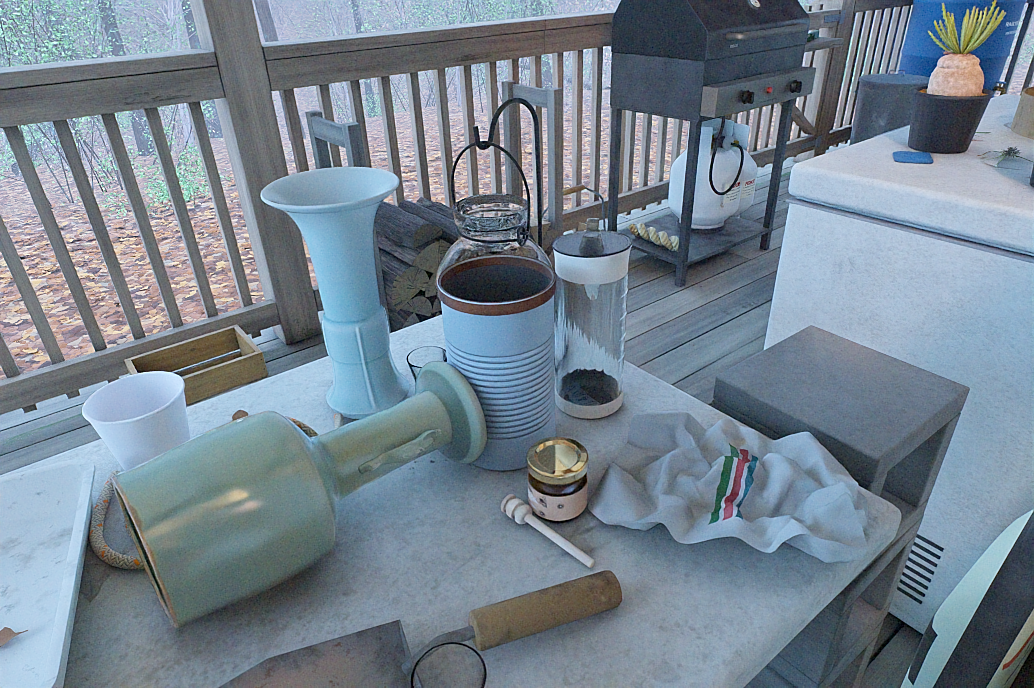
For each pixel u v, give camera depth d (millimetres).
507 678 460
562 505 567
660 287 2712
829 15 3696
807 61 3831
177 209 2035
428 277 2173
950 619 840
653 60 2434
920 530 1193
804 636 778
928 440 734
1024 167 1082
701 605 506
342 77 2155
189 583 443
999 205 933
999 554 886
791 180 1164
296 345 2398
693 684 451
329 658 459
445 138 2522
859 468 634
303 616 510
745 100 2351
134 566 550
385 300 2128
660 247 2811
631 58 2511
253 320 2282
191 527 443
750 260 2920
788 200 1181
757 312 2492
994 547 930
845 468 647
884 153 1186
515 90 2417
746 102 2357
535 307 570
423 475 647
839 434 648
